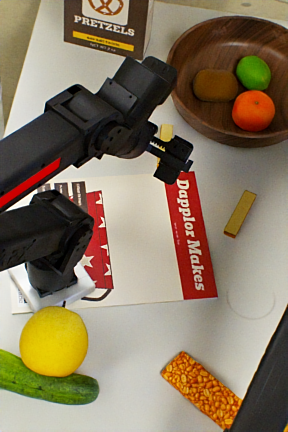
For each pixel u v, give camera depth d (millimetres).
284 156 1457
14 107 1472
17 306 1285
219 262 1348
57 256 1196
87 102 1072
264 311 1311
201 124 1396
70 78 1511
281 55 1526
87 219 1196
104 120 1060
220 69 1527
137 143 1192
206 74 1463
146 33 1503
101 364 1252
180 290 1315
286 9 1600
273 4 1594
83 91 1084
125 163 1430
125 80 1126
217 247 1361
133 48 1522
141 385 1241
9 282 1308
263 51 1534
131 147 1178
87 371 1246
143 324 1288
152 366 1256
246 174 1434
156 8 1607
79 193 1390
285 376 1011
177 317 1297
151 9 1487
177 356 1251
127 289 1310
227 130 1459
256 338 1288
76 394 1193
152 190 1402
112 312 1294
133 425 1211
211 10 1613
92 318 1288
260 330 1295
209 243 1364
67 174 1412
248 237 1374
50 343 1155
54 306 1185
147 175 1416
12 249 1080
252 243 1369
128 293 1307
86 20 1498
